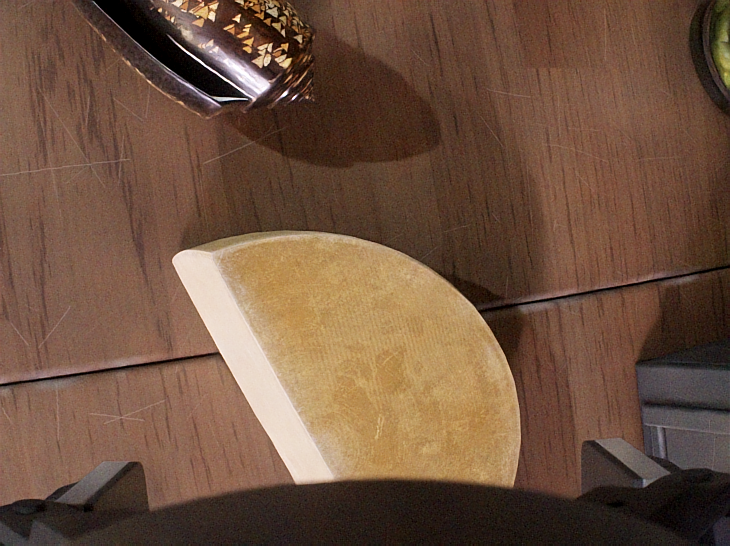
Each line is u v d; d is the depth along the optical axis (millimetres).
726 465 314
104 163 263
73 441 254
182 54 246
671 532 58
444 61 318
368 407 264
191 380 272
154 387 267
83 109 261
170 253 271
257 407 274
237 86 250
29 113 254
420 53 314
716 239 375
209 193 278
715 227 375
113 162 265
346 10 302
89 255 260
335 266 262
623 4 360
